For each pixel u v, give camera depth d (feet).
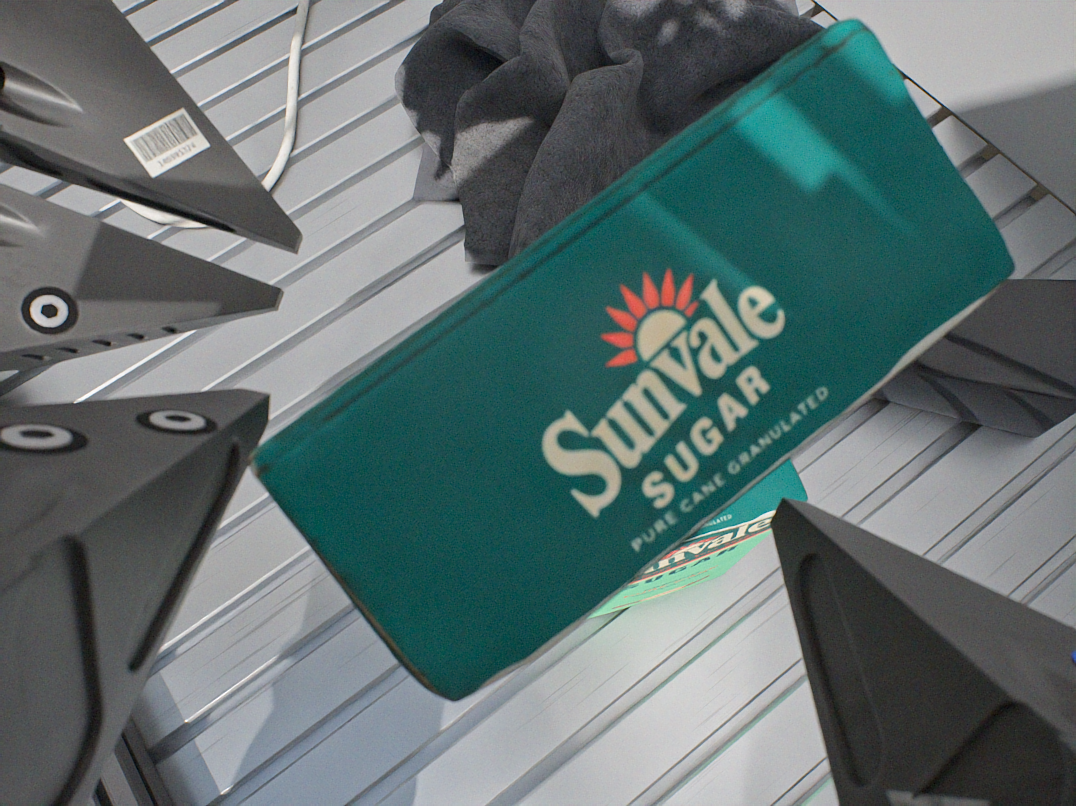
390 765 1.356
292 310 1.711
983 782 0.216
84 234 0.439
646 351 0.284
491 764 1.350
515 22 1.838
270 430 1.647
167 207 0.505
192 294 0.472
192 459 0.251
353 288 1.725
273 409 1.623
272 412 1.620
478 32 1.695
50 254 0.431
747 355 0.290
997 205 1.734
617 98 1.634
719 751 1.346
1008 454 1.518
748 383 0.290
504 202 1.701
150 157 0.453
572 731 1.364
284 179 1.848
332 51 1.996
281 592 1.478
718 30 1.679
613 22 1.720
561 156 1.591
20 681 0.171
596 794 1.325
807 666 0.315
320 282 1.735
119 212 1.832
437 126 1.804
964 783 0.222
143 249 0.456
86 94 0.434
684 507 0.290
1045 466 1.546
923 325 0.305
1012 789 0.205
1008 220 1.764
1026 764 0.203
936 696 0.237
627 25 1.733
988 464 1.512
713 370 0.288
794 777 1.322
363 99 1.931
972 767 0.221
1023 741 0.205
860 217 0.297
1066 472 1.500
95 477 0.212
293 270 1.755
